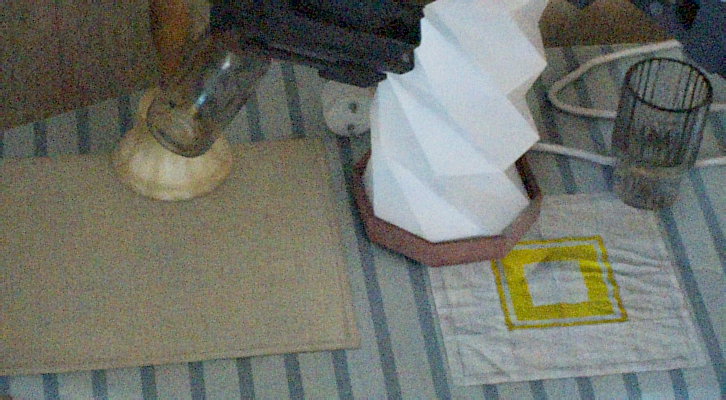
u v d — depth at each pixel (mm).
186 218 1328
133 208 1333
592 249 1325
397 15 933
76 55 1554
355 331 1262
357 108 1379
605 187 1371
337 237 1322
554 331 1269
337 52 958
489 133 1254
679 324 1280
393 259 1311
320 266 1302
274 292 1284
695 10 824
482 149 1250
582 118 1422
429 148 1253
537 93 1439
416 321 1272
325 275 1296
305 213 1337
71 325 1254
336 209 1341
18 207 1328
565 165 1385
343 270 1300
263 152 1378
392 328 1267
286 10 920
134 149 1343
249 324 1262
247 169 1365
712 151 1403
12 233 1310
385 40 955
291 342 1253
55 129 1386
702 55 804
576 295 1294
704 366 1256
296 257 1307
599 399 1235
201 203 1339
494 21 1184
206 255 1305
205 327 1259
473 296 1289
